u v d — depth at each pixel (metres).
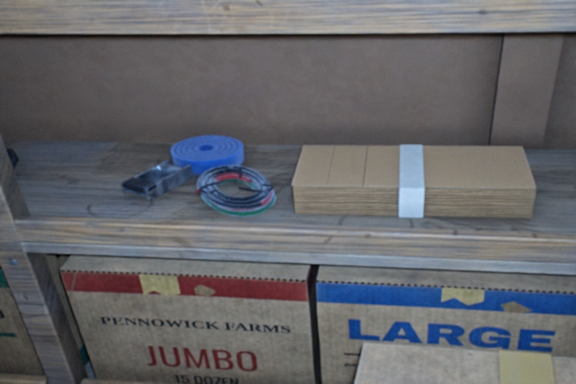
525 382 0.750
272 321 1.037
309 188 0.961
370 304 0.991
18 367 1.175
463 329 0.996
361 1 0.708
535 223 0.942
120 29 0.760
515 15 0.697
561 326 0.968
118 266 1.026
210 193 1.010
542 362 0.774
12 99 1.239
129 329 1.086
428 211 0.967
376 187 0.951
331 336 1.041
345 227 0.885
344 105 1.163
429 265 0.888
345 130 1.198
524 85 1.066
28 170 1.147
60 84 1.204
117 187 1.083
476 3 0.695
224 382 1.134
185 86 1.175
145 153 1.186
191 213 1.004
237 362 1.101
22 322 1.106
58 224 0.928
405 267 0.895
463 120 1.155
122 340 1.103
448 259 0.879
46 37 1.143
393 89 1.131
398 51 1.083
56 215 1.015
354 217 0.975
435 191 0.943
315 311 1.082
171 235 0.915
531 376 0.757
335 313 1.011
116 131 1.260
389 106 1.154
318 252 0.901
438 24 0.712
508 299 0.952
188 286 1.016
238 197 0.995
